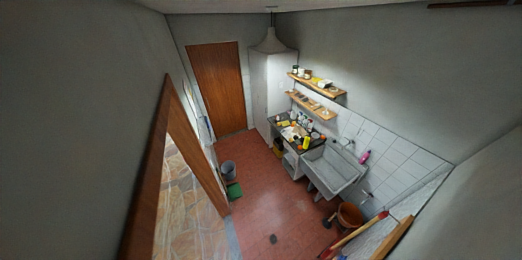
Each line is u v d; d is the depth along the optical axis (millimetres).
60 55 182
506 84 726
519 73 689
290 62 2066
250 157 2791
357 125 1540
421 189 1124
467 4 738
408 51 1017
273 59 1898
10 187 106
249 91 2860
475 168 681
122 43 367
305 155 1836
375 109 1333
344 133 1728
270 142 2867
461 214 453
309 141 1939
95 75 233
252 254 1645
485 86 782
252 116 3282
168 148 3035
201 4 750
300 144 1919
